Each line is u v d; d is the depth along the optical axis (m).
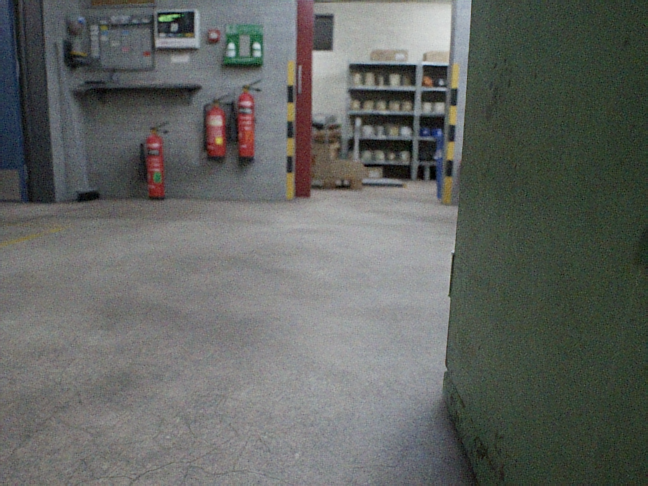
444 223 2.876
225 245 2.058
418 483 0.577
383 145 8.250
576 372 0.338
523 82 0.459
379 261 1.809
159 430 0.678
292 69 3.793
